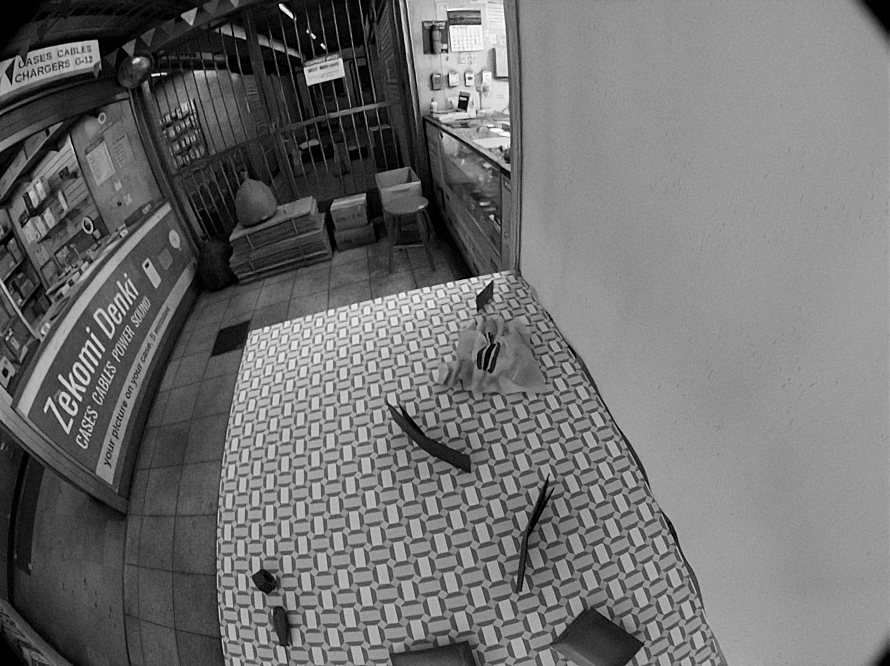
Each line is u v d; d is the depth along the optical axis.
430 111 2.186
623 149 0.389
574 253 0.619
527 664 0.322
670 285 0.383
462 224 1.982
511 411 0.647
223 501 0.532
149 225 1.792
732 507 0.299
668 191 0.334
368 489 0.555
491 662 0.331
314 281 2.329
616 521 0.467
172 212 2.109
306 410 0.686
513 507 0.513
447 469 0.574
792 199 0.171
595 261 0.562
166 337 1.942
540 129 0.595
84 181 1.476
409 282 2.189
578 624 0.346
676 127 0.276
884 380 0.096
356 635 0.369
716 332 0.321
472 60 2.004
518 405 0.655
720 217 0.267
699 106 0.228
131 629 0.608
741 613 0.228
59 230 1.588
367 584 0.433
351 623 0.384
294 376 0.757
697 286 0.334
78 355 1.025
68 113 0.644
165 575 0.886
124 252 1.502
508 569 0.439
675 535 0.952
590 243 0.555
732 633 0.232
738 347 0.289
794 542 0.184
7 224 1.025
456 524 0.501
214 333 2.044
